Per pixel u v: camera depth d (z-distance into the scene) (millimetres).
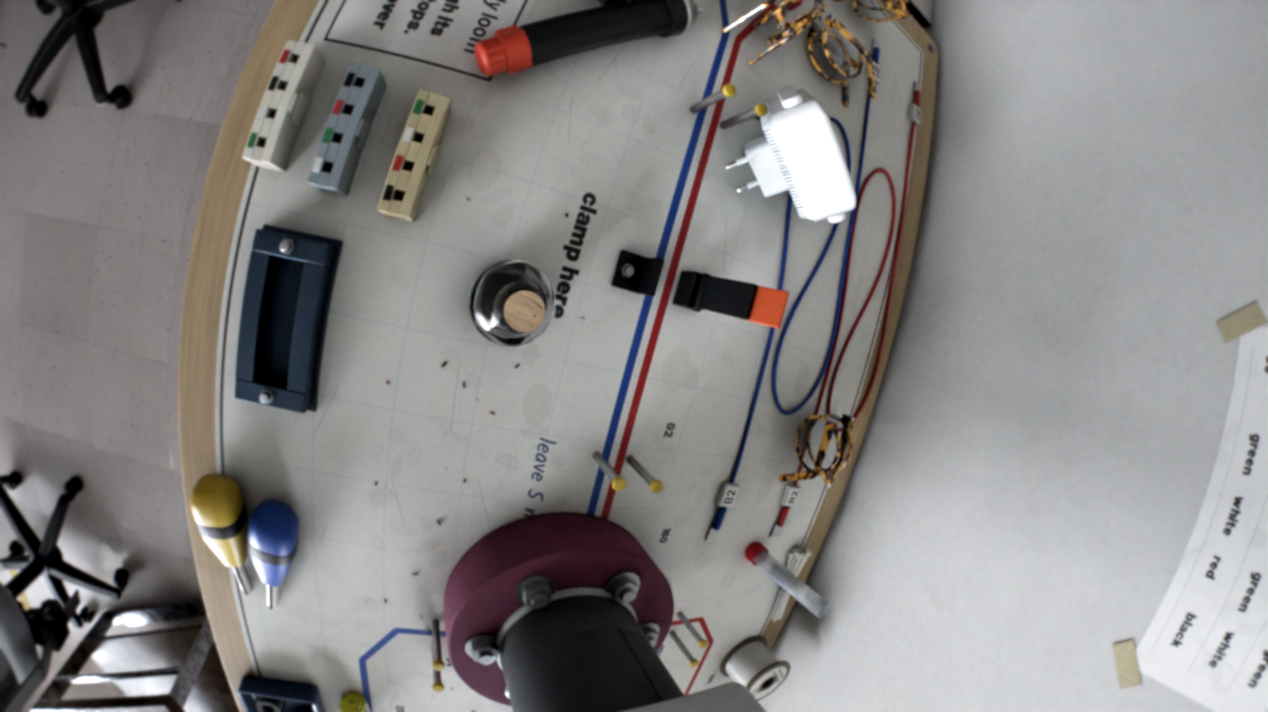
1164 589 150
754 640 426
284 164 161
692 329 300
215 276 158
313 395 196
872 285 379
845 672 383
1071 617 209
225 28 509
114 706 307
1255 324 118
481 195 220
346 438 213
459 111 202
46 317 405
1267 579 82
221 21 496
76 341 472
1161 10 142
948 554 330
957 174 381
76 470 494
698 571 359
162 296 602
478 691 236
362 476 221
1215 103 124
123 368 565
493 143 215
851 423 336
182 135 539
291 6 136
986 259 348
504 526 267
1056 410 268
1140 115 191
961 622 295
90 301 484
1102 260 239
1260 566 89
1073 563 223
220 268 158
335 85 165
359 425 215
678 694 191
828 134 211
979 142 354
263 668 198
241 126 145
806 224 326
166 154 528
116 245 503
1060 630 213
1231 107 112
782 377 349
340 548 220
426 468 239
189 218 603
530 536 253
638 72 240
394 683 252
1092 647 184
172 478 672
